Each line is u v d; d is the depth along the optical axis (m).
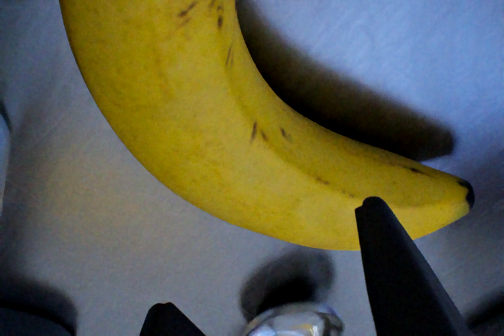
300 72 0.192
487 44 0.187
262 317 0.284
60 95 0.195
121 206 0.238
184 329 0.082
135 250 0.260
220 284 0.283
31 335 0.286
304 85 0.196
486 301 0.304
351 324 0.316
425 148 0.220
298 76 0.193
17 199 0.232
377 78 0.195
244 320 0.309
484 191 0.240
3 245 0.253
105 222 0.245
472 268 0.281
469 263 0.278
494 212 0.250
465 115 0.209
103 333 0.313
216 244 0.259
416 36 0.184
